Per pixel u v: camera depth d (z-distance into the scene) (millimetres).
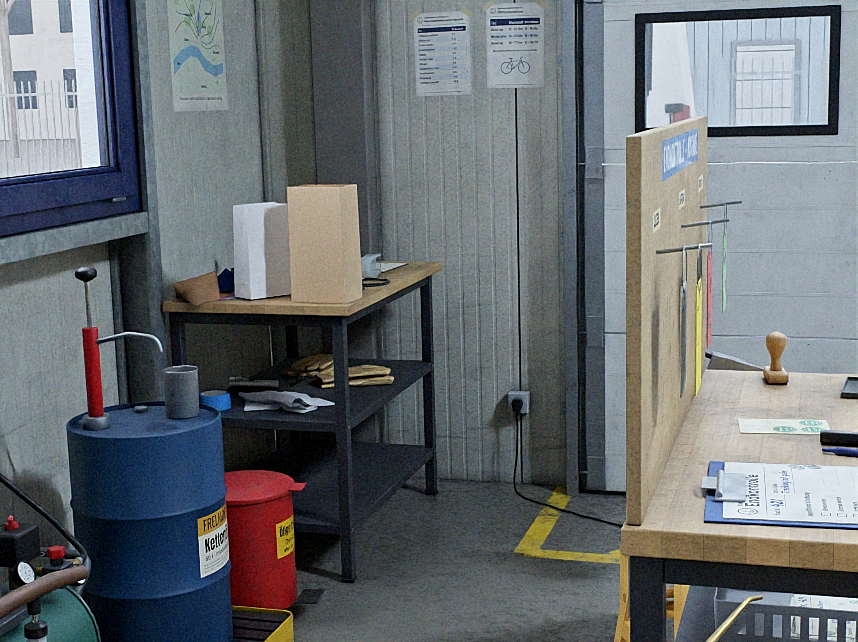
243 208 3989
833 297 4496
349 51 4813
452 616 3761
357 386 4448
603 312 4728
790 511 1391
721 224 4560
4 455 3518
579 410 4867
